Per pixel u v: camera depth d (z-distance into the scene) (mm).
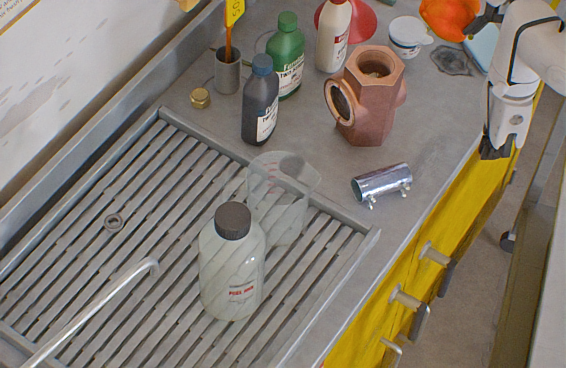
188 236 1625
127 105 1708
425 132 1786
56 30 1490
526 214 2556
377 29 1921
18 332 1492
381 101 1668
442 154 1761
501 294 2659
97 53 1624
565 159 1981
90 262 1592
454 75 1866
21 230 1601
